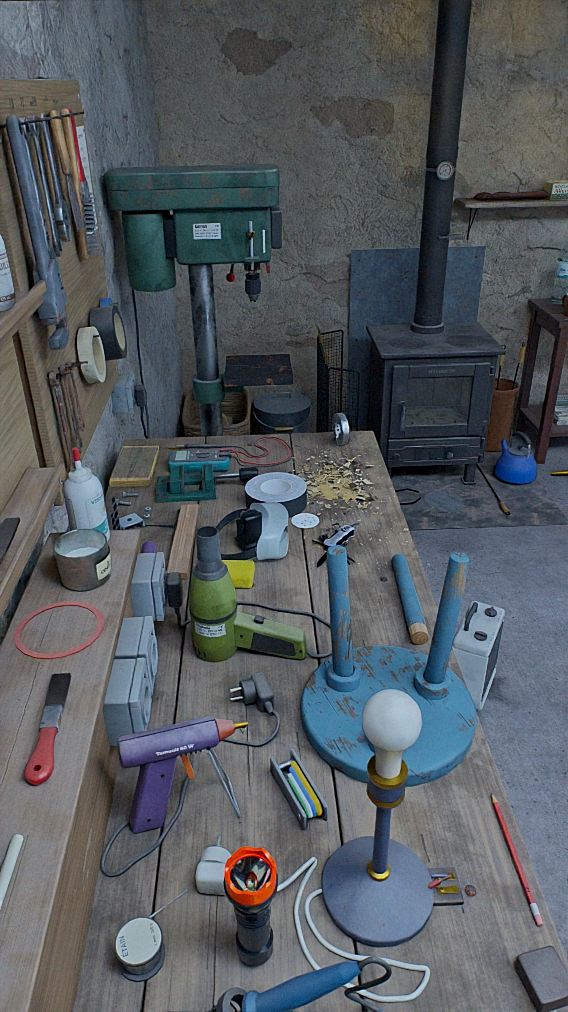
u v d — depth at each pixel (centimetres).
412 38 309.0
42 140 124.7
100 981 77.3
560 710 225.2
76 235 146.5
